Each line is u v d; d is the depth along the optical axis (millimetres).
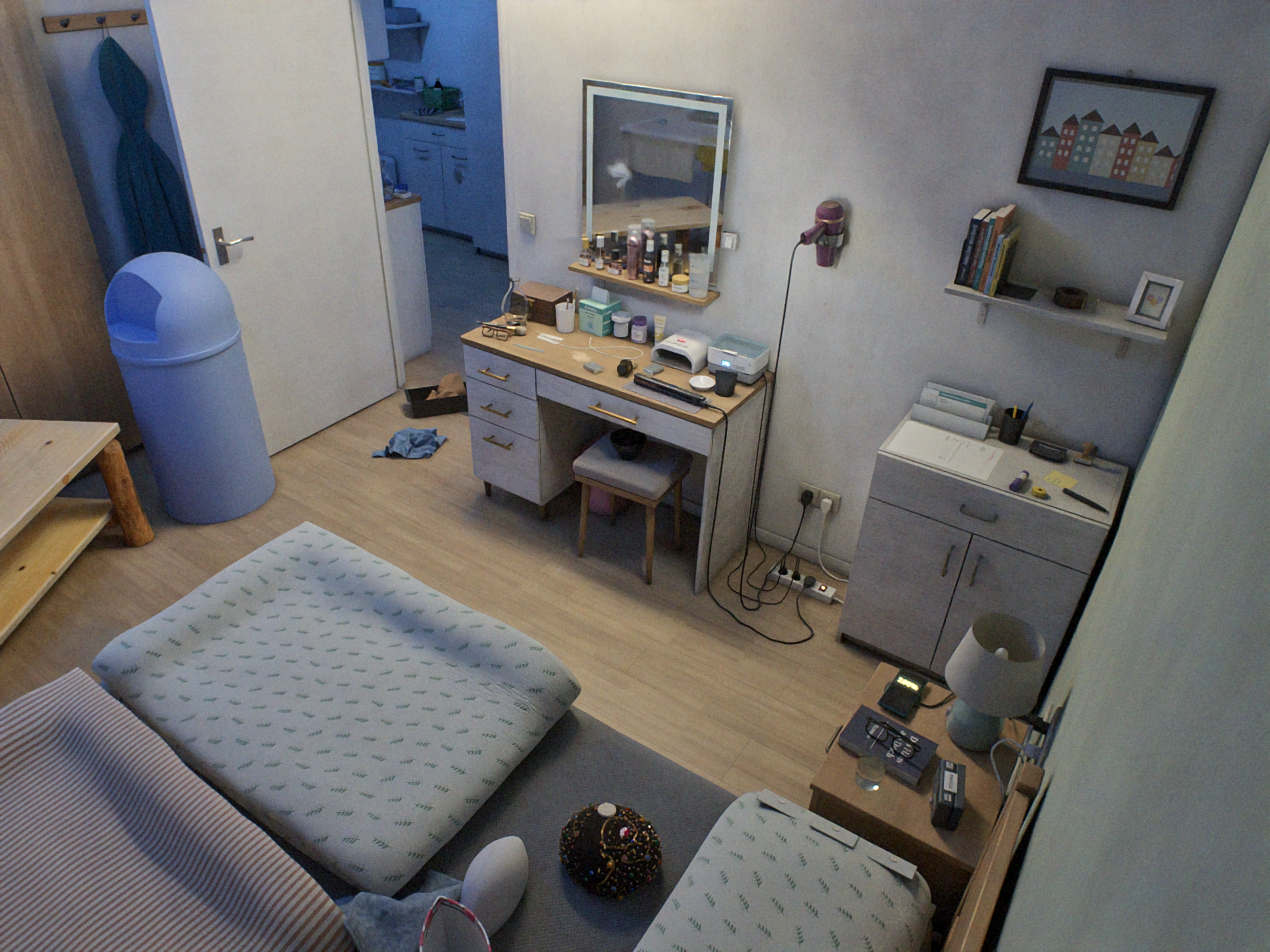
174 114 3045
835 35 2463
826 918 1511
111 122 3861
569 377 3041
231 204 3345
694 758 2575
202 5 2990
